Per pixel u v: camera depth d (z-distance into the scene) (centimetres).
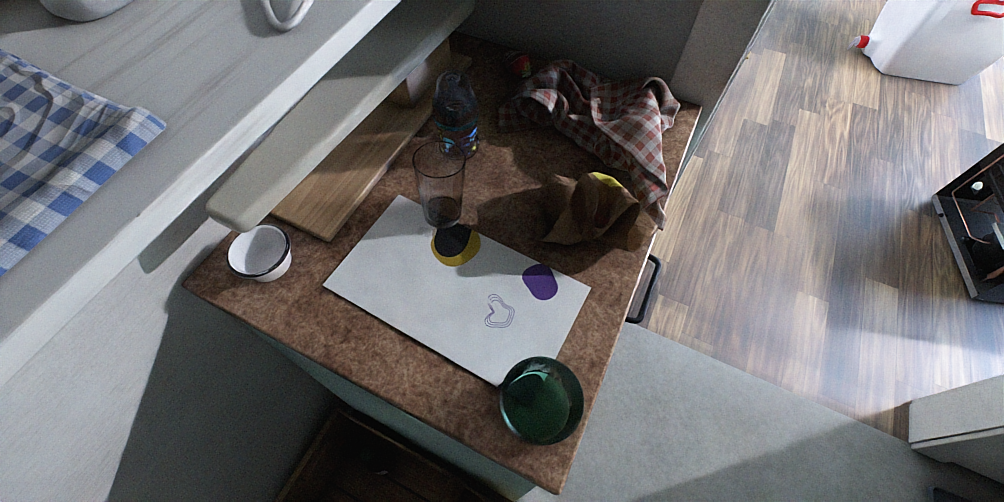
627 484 125.5
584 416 50.1
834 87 209.0
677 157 69.6
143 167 25.1
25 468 49.7
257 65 29.5
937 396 127.7
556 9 75.9
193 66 29.5
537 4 76.8
